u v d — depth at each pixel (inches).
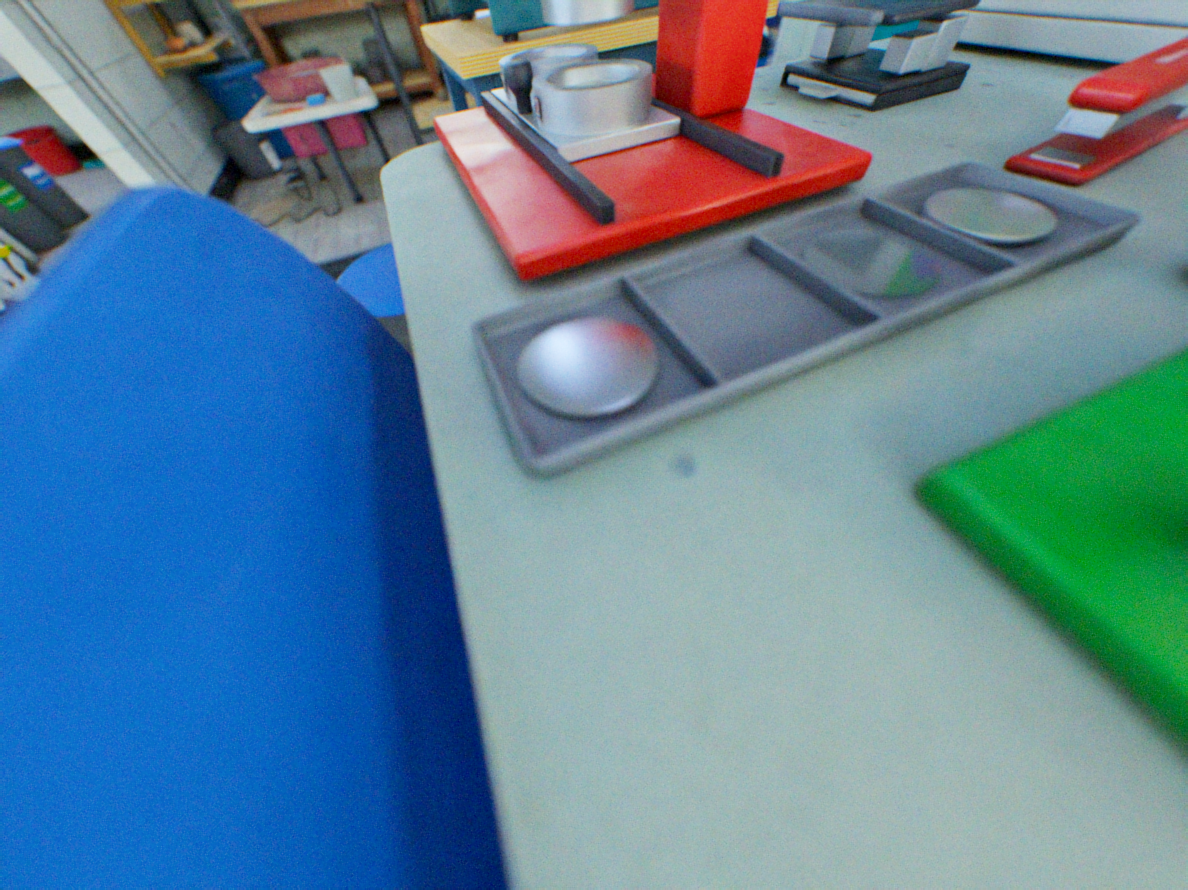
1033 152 8.86
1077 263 6.74
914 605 3.77
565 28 21.97
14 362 2.88
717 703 3.44
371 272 31.67
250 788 2.74
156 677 2.62
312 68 78.97
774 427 5.19
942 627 3.64
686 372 5.79
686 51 9.73
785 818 2.98
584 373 5.74
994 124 10.70
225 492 3.70
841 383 5.55
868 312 5.87
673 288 7.11
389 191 11.54
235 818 2.58
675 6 9.54
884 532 4.22
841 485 4.60
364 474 5.73
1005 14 13.96
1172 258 6.60
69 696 2.26
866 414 5.19
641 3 21.29
